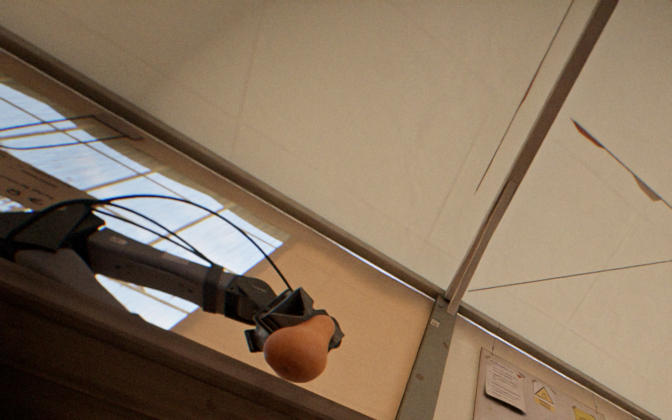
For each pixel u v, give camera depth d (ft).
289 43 4.486
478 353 5.775
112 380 0.896
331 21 4.444
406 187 5.357
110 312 0.812
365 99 4.829
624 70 5.047
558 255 6.058
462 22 4.605
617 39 4.894
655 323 6.805
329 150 5.040
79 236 1.734
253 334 1.968
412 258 5.824
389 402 4.079
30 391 0.932
